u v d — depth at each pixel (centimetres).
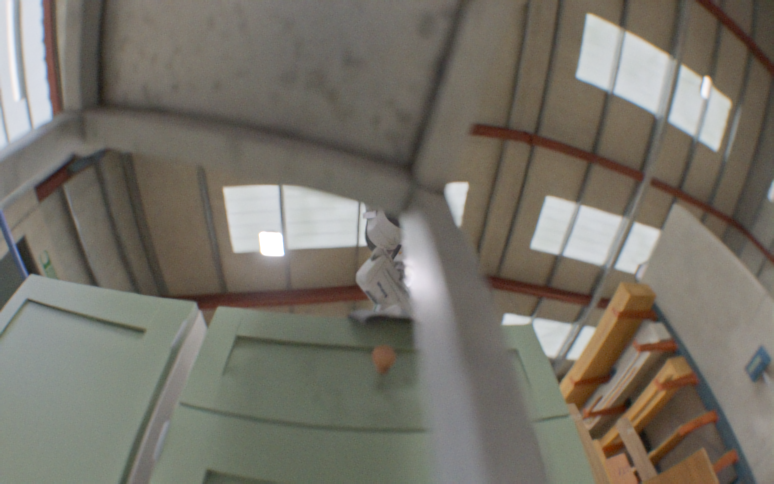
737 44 235.9
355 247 515.8
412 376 42.6
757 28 189.6
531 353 46.0
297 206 459.3
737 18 209.4
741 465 96.4
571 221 512.1
